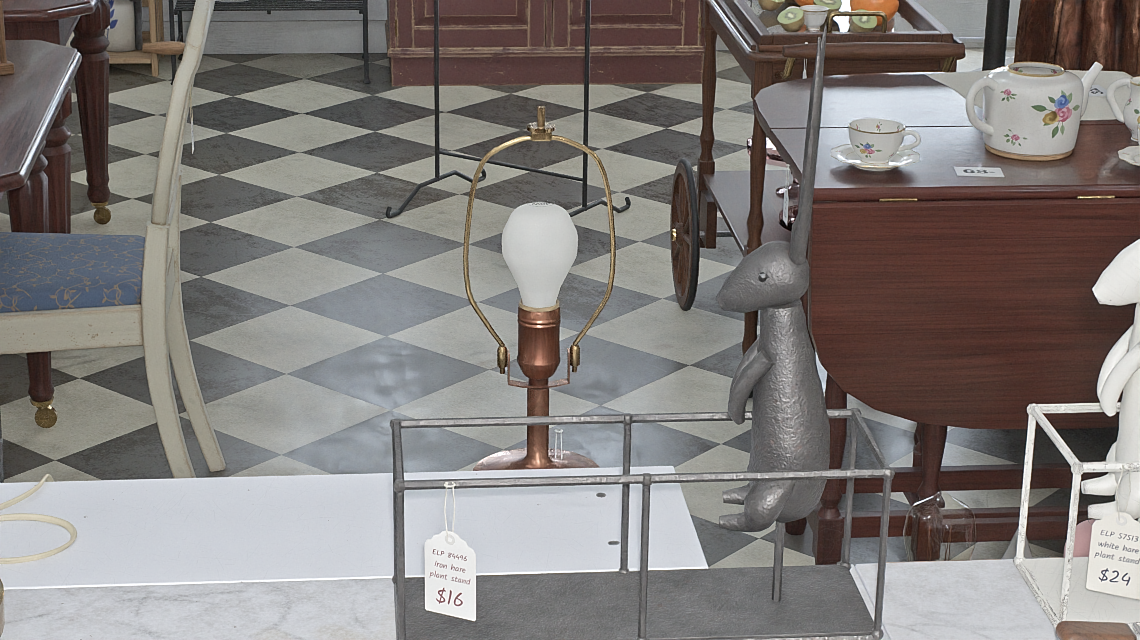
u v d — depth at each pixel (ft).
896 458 14.411
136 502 5.271
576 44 23.356
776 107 13.121
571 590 4.825
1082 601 4.812
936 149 12.308
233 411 14.986
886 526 4.582
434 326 16.583
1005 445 14.638
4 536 5.089
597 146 21.280
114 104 22.477
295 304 16.990
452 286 17.432
